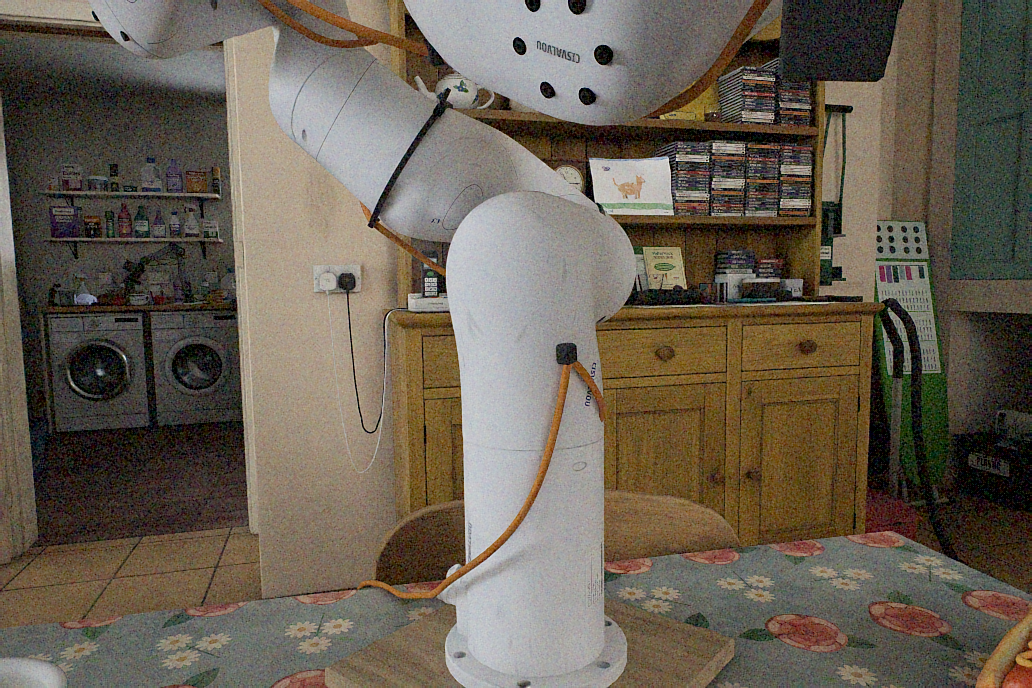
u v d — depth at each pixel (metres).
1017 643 0.431
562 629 0.436
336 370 2.285
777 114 2.348
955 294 3.246
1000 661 0.413
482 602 0.447
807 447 2.228
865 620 0.553
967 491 3.300
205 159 5.530
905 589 0.606
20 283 5.085
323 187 2.222
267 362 2.225
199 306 5.039
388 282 2.304
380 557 0.703
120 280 5.439
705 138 2.415
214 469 3.921
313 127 0.469
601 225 0.464
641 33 0.230
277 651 0.518
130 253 5.448
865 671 0.481
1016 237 2.952
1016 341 3.425
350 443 2.319
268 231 2.190
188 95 5.375
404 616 0.569
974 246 3.157
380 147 0.447
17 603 2.286
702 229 2.535
